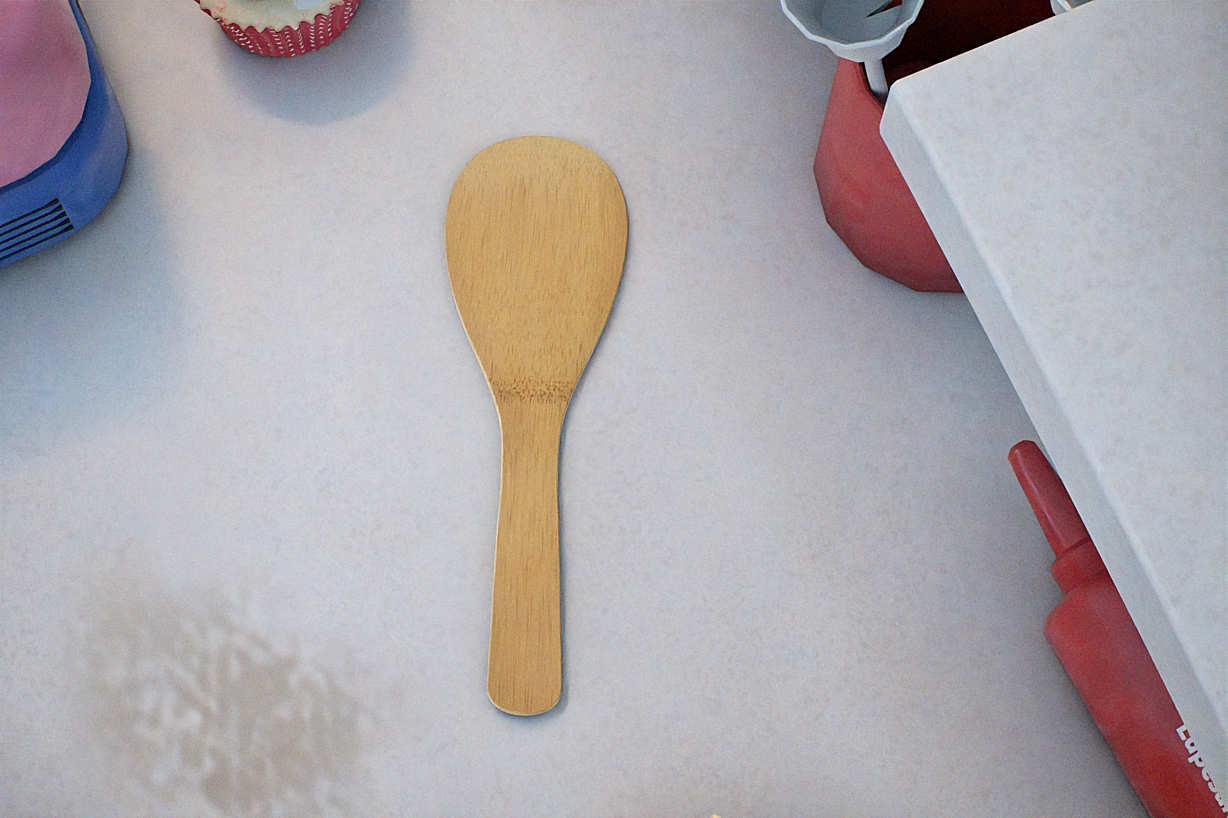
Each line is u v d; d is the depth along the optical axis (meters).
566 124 0.802
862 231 0.764
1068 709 0.743
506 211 0.788
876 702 0.744
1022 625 0.752
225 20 0.771
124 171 0.796
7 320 0.779
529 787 0.735
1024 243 0.406
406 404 0.772
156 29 0.812
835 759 0.738
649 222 0.792
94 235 0.789
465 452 0.767
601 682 0.745
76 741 0.737
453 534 0.759
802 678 0.746
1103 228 0.407
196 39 0.811
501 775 0.736
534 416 0.766
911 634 0.750
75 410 0.770
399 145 0.799
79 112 0.730
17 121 0.705
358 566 0.755
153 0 0.815
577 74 0.808
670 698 0.744
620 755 0.738
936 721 0.742
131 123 0.801
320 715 0.741
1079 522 0.730
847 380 0.776
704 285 0.785
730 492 0.764
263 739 0.738
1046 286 0.404
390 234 0.789
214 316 0.780
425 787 0.734
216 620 0.749
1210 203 0.409
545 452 0.762
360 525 0.760
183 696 0.742
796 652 0.748
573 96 0.805
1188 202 0.409
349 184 0.795
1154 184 0.410
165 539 0.757
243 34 0.790
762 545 0.759
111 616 0.750
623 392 0.774
